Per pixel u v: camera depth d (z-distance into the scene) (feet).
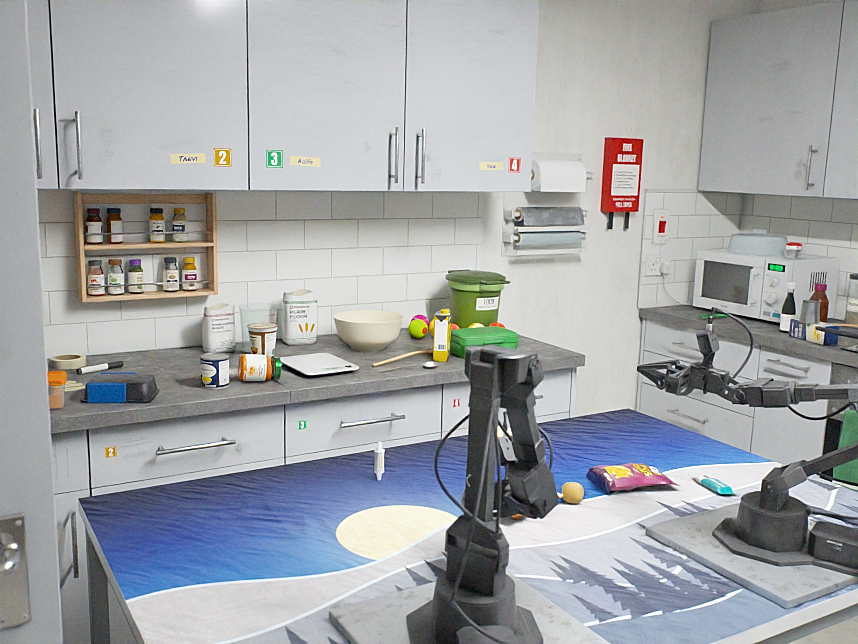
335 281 9.774
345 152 8.428
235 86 7.766
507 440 5.063
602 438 7.777
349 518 5.896
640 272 12.209
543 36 10.700
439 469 6.881
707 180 12.304
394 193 9.970
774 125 11.288
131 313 8.668
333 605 4.742
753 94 11.533
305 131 8.180
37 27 6.876
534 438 4.513
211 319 8.630
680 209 12.409
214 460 7.348
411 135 8.770
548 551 5.477
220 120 7.749
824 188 10.734
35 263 3.525
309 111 8.166
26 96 3.405
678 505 6.281
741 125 11.735
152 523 5.730
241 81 7.786
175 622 4.526
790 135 11.094
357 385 7.793
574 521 5.949
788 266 10.973
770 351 10.515
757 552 5.351
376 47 8.407
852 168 10.396
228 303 9.171
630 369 12.473
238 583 4.958
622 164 11.531
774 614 4.776
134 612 4.614
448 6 8.736
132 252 8.571
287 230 9.372
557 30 10.793
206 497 6.190
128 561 5.188
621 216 11.877
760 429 10.725
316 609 4.696
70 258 8.284
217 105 7.713
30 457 3.644
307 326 9.264
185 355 8.635
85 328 8.465
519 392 4.328
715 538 5.607
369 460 7.043
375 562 5.262
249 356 7.605
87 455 6.795
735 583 5.121
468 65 8.974
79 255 8.123
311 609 4.694
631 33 11.415
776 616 4.755
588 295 11.813
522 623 4.449
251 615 4.616
